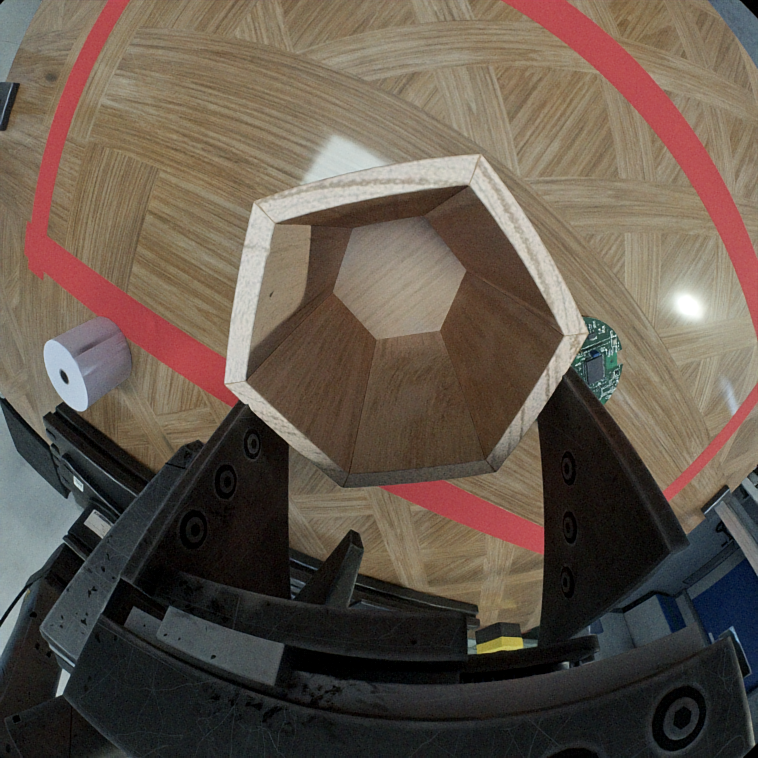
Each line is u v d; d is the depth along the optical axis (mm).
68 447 229
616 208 133
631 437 212
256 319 67
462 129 127
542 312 67
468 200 57
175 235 166
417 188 50
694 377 177
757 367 157
